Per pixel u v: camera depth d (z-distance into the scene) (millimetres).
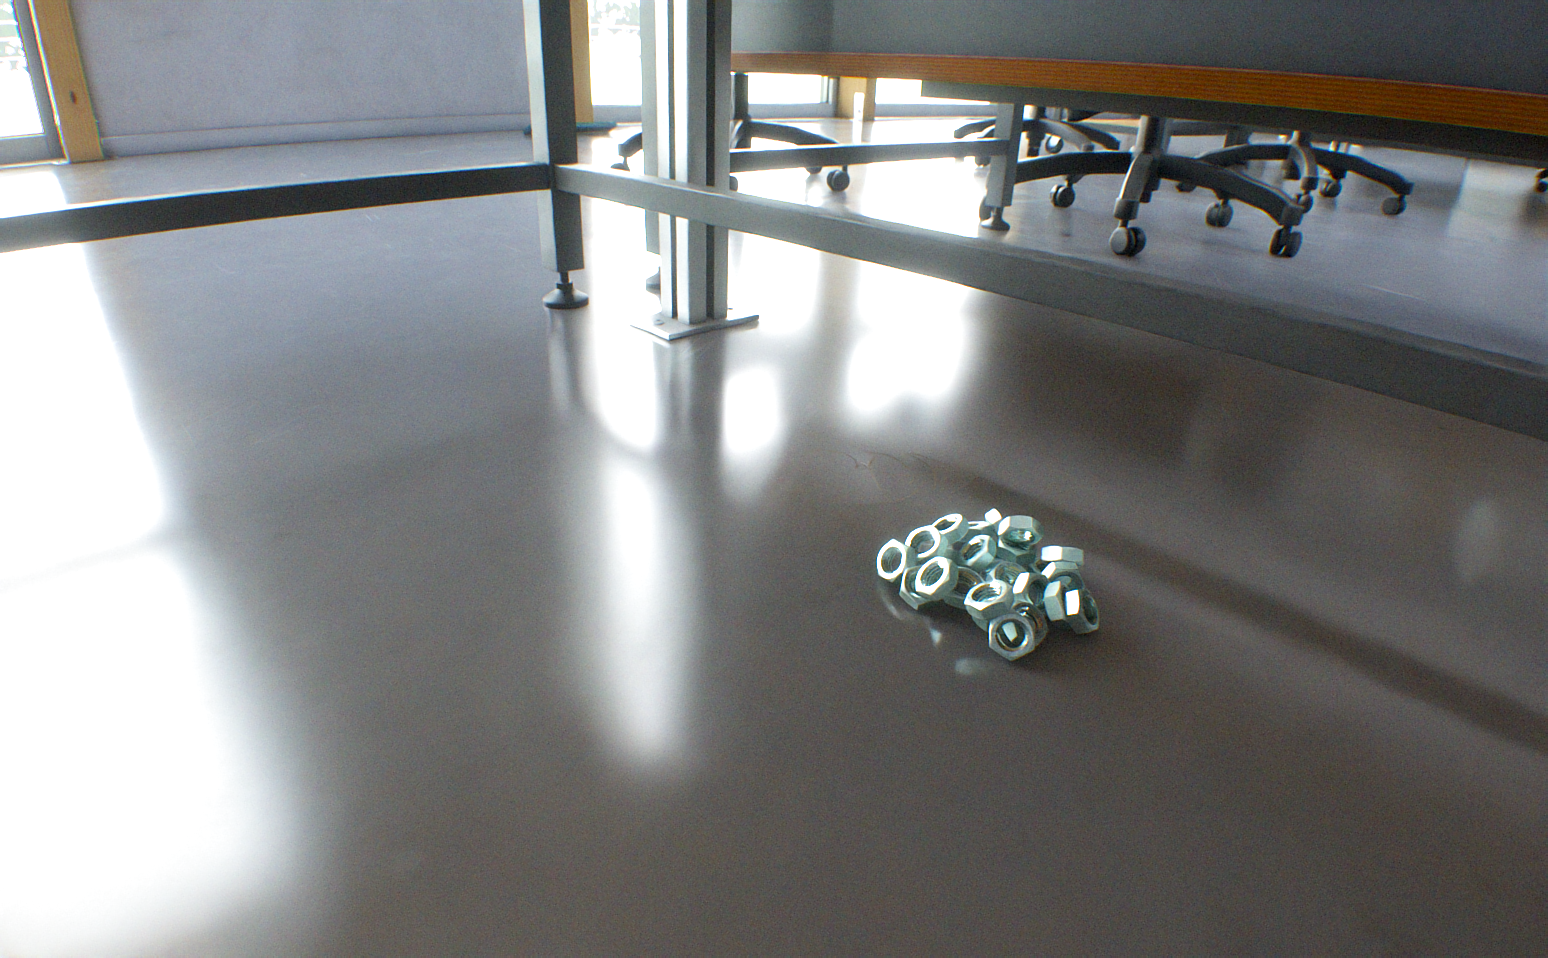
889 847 330
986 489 620
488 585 486
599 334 936
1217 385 853
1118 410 777
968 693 416
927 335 973
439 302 1042
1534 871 316
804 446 679
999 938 294
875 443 689
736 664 431
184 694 389
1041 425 736
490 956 281
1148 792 359
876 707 405
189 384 764
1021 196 2141
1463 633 468
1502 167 5082
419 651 429
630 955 284
